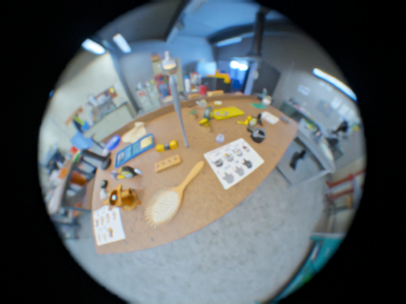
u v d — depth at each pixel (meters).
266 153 0.294
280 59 0.903
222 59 1.628
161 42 1.270
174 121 0.445
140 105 3.182
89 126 1.299
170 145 0.301
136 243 0.116
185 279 0.320
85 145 0.582
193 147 0.319
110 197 0.134
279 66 1.115
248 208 0.863
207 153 0.299
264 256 0.420
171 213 0.169
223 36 1.270
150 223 0.161
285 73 1.125
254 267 0.353
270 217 0.734
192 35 1.337
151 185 0.230
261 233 0.633
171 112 0.530
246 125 0.412
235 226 0.747
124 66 1.339
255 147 0.314
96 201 0.160
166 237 0.143
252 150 0.304
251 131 0.342
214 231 0.732
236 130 0.381
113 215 0.150
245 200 0.931
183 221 0.173
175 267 0.426
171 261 0.475
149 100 2.595
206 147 0.317
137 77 2.066
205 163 0.276
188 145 0.313
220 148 0.312
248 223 0.747
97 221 0.114
